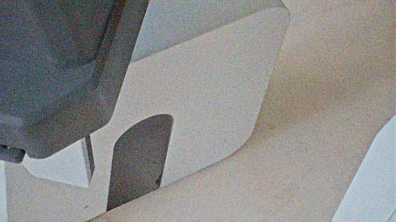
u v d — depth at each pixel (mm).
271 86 501
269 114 494
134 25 321
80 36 286
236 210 469
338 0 529
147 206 465
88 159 359
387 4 532
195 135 442
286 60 509
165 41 372
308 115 496
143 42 371
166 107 407
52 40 284
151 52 369
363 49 517
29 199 411
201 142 451
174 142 437
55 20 275
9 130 299
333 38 518
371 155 387
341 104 501
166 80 389
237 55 402
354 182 406
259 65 418
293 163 483
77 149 344
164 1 380
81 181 371
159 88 391
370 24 525
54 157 357
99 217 460
